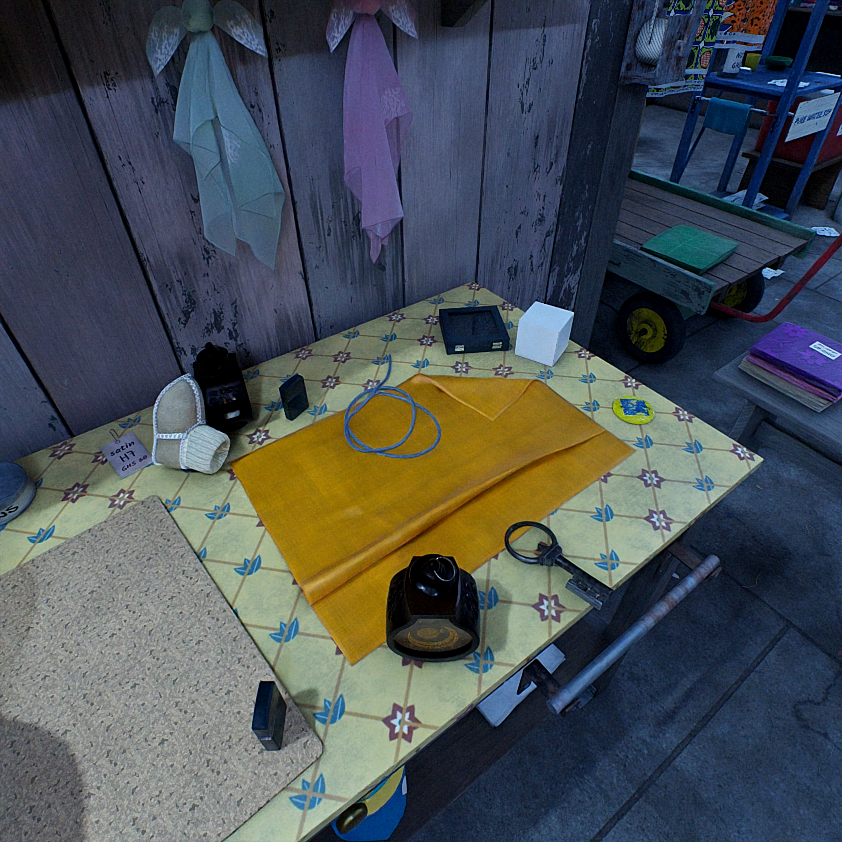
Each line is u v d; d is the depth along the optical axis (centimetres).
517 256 110.1
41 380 68.4
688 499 63.7
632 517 61.9
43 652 50.3
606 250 127.9
